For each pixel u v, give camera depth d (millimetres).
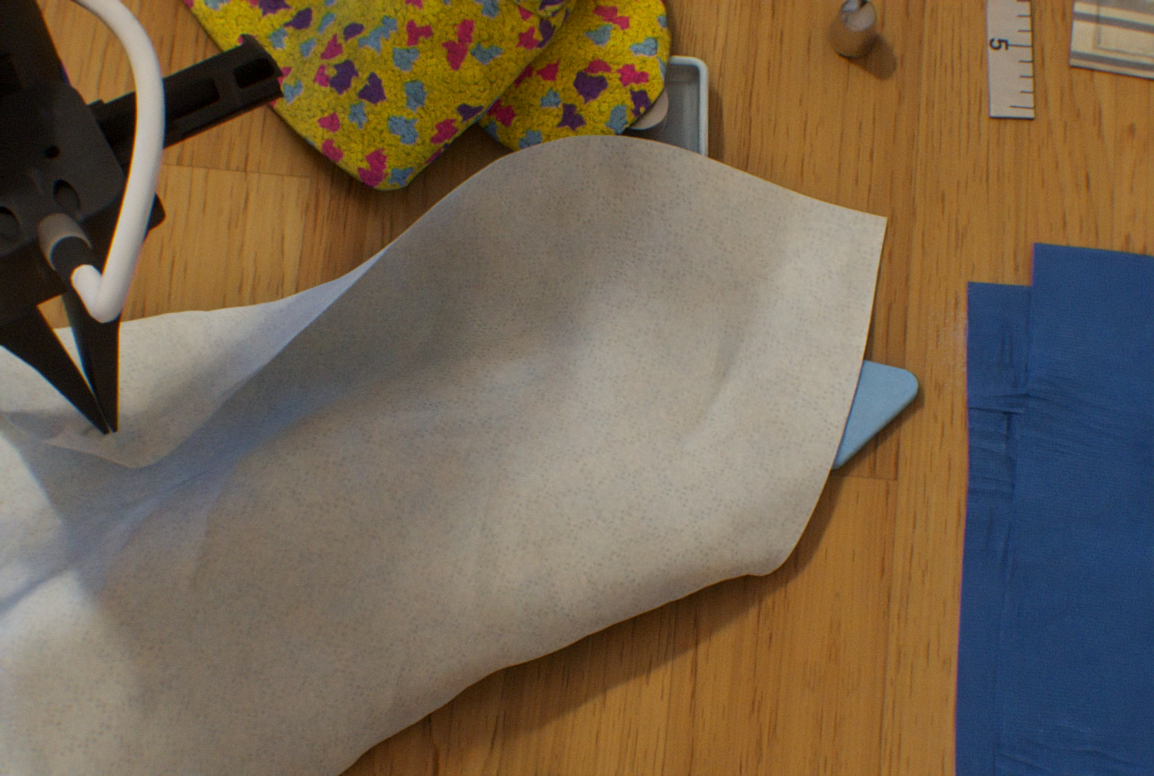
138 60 606
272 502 767
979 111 877
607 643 816
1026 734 807
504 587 783
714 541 805
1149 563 824
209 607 761
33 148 623
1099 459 836
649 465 809
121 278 576
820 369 840
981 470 836
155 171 590
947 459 838
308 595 769
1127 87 881
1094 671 814
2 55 665
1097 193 868
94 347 733
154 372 810
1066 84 881
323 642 773
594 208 847
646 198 847
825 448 830
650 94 855
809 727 809
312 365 843
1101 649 816
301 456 773
